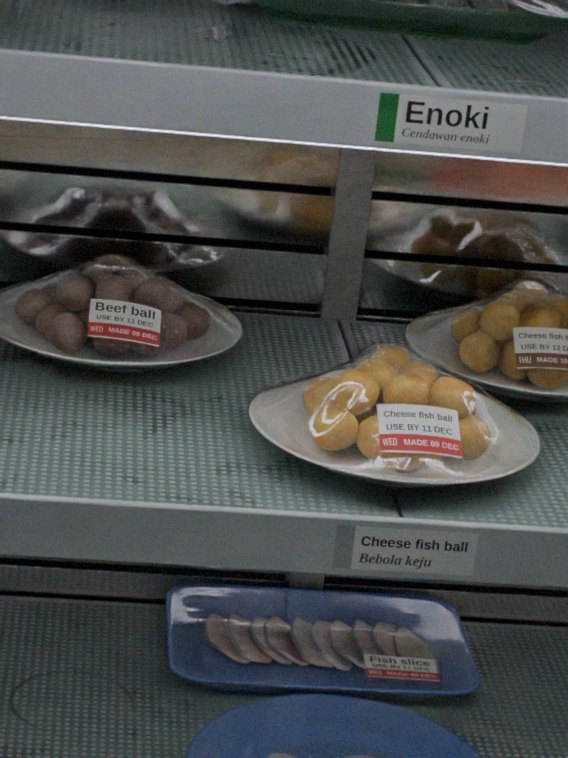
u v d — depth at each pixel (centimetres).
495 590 164.3
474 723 141.5
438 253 145.9
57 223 142.7
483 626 156.6
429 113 105.4
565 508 116.1
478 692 146.1
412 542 110.4
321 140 105.5
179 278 145.0
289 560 110.3
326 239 144.8
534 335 131.9
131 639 148.3
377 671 141.5
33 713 136.3
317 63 112.3
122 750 132.9
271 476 116.0
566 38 130.7
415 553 110.7
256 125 104.9
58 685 140.4
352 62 113.9
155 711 138.3
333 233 144.4
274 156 142.1
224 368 133.4
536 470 121.4
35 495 107.9
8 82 103.0
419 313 154.5
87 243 143.4
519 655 152.4
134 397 126.2
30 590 153.6
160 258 144.3
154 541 109.2
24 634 147.2
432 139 105.9
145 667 144.3
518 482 119.2
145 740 134.4
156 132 140.8
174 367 132.6
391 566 110.9
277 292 146.0
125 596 154.4
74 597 154.1
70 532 108.5
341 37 121.6
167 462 116.4
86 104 103.7
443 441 114.0
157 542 109.2
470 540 110.7
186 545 109.4
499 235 145.8
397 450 113.0
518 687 147.4
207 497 112.1
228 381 131.0
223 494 112.7
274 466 117.6
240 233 144.1
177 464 116.3
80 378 128.5
